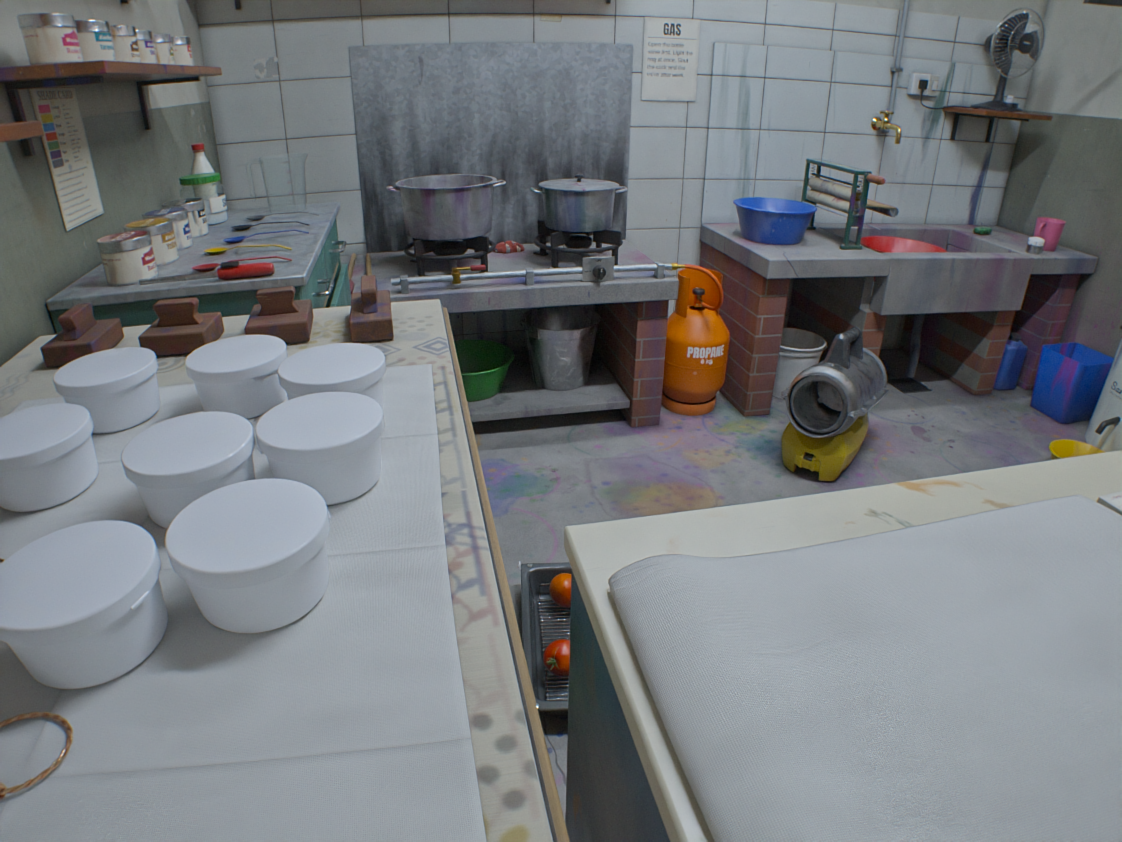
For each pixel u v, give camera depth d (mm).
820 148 2700
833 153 2720
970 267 2425
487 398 2504
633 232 2739
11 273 1011
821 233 2664
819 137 2677
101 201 1356
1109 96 2389
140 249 1163
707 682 367
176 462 559
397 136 2389
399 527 598
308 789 371
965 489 576
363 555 563
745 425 2536
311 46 2191
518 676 466
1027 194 2830
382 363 751
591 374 2695
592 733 519
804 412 2210
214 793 365
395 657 464
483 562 559
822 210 2833
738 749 328
